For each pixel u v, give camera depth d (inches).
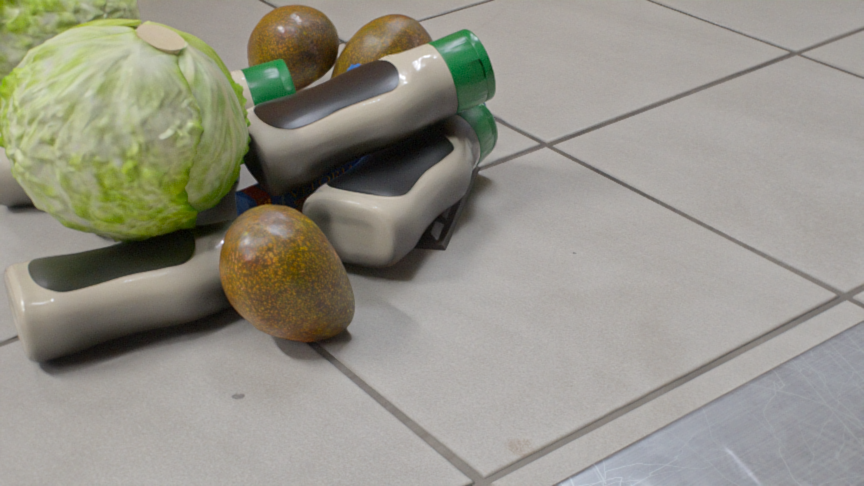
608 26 51.92
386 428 30.51
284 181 35.88
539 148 42.98
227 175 33.73
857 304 34.46
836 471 14.15
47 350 32.28
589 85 47.05
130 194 32.04
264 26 44.93
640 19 52.45
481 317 34.38
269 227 31.81
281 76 38.55
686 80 47.13
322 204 35.56
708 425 14.89
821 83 46.54
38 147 31.77
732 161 41.62
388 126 36.58
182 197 32.65
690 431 14.81
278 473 29.26
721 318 33.96
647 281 35.61
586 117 44.75
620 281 35.66
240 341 33.79
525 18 52.99
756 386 15.49
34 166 32.09
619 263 36.47
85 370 32.92
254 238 31.61
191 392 31.97
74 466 29.71
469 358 32.81
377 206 34.94
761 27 51.27
